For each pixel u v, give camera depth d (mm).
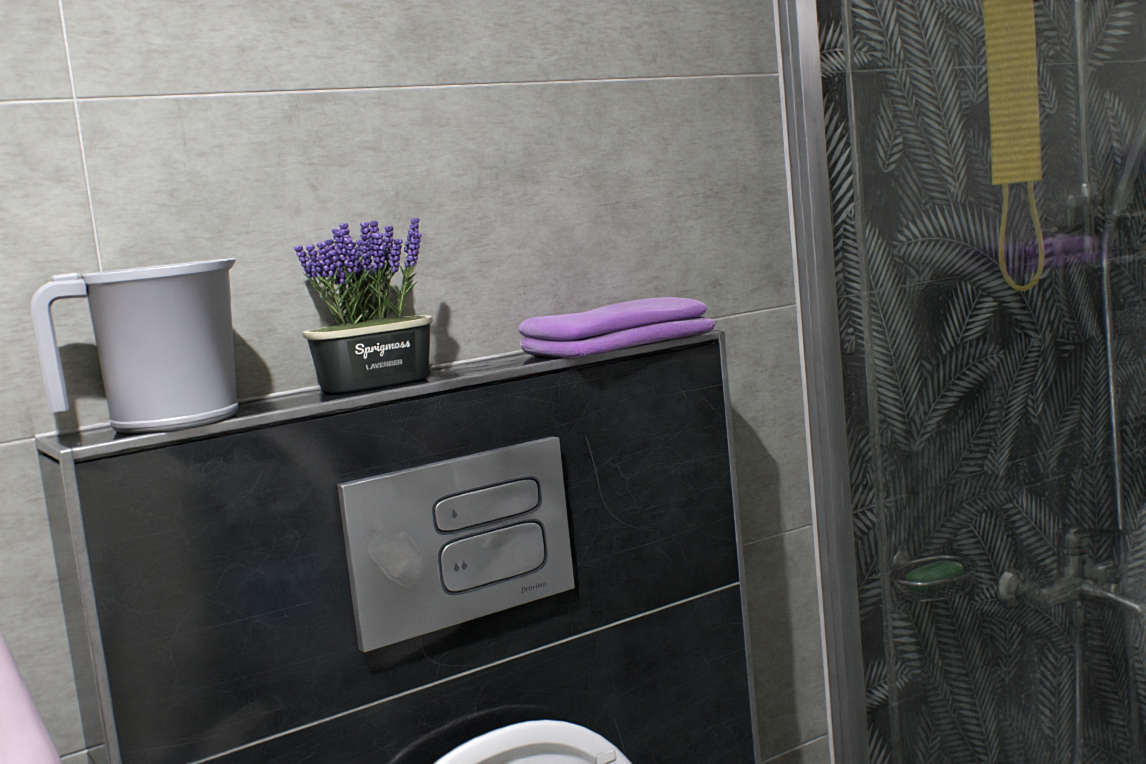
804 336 1669
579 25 1448
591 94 1463
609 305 1452
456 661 1278
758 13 1599
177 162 1200
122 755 1095
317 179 1280
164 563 1105
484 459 1266
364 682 1221
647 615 1414
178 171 1201
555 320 1341
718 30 1564
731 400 1612
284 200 1262
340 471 1194
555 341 1338
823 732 1744
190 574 1119
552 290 1449
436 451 1250
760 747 1678
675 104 1533
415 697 1254
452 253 1373
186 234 1209
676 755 1450
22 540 1143
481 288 1396
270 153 1251
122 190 1173
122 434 1113
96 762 1147
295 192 1268
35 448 1144
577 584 1357
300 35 1261
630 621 1401
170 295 1081
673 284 1548
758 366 1635
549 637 1340
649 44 1505
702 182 1564
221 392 1124
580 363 1341
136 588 1093
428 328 1270
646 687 1419
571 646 1357
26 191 1127
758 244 1622
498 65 1391
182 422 1097
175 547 1110
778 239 1641
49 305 1084
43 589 1155
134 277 1069
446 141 1360
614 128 1484
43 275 1139
